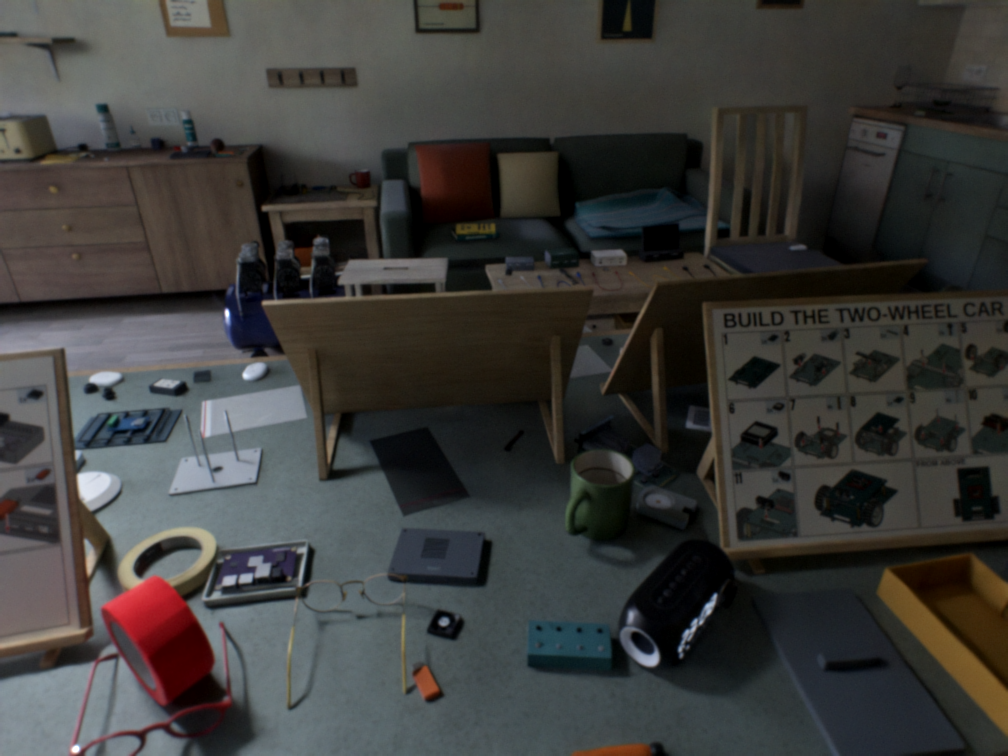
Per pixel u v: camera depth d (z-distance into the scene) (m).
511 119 3.651
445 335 0.928
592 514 0.811
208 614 0.735
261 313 2.785
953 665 0.655
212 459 0.995
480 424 1.088
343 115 3.499
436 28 3.360
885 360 0.825
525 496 0.918
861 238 3.962
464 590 0.764
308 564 0.804
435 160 3.293
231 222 3.245
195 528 0.836
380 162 3.644
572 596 0.755
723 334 0.811
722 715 0.623
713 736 0.604
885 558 0.806
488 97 3.576
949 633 0.656
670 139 3.571
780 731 0.608
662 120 3.792
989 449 0.827
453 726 0.615
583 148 3.502
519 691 0.647
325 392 1.038
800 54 3.744
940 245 3.394
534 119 3.671
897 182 3.652
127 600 0.612
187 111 3.297
